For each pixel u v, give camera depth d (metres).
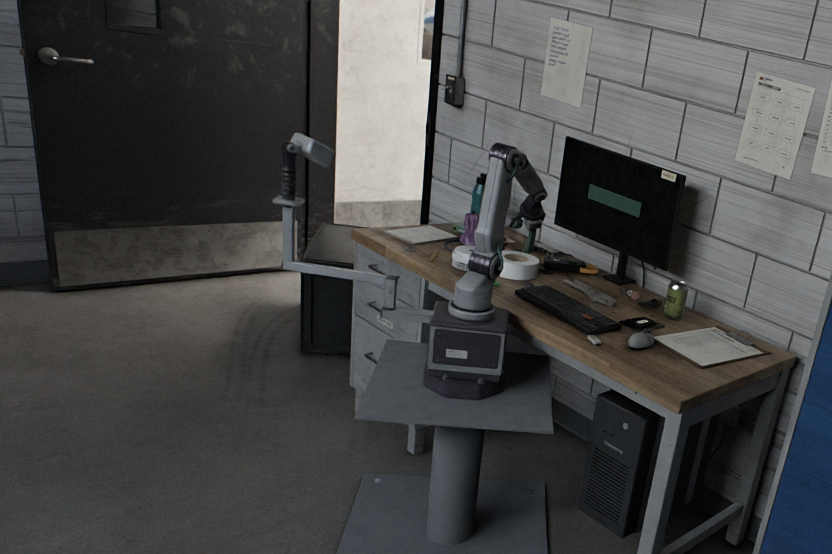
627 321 2.364
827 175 2.266
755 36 2.316
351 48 4.221
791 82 2.275
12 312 3.062
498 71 2.982
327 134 4.030
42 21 2.924
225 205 3.707
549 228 2.987
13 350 2.811
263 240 3.918
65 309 3.178
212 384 2.887
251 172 3.746
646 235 2.499
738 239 2.492
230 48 3.470
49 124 3.057
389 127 4.582
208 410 2.723
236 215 3.766
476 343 2.050
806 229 2.342
